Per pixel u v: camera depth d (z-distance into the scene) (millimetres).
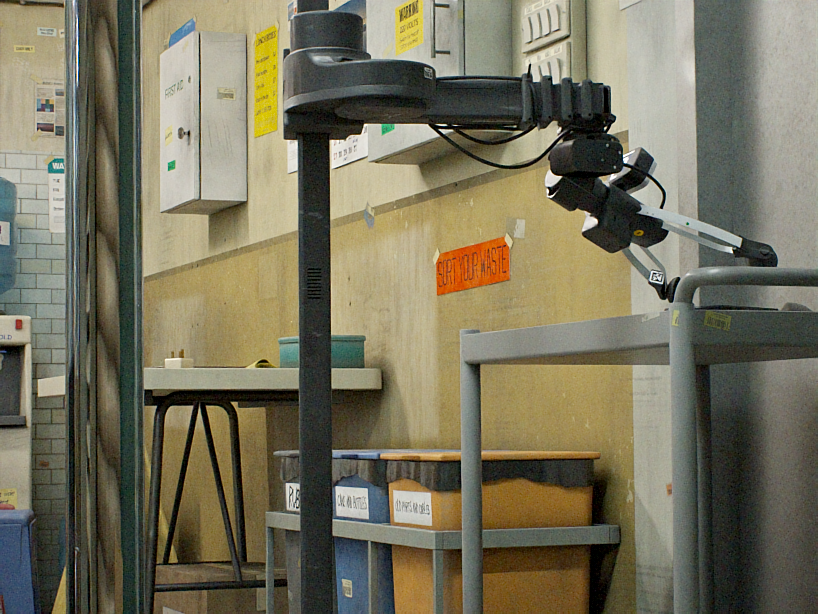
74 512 583
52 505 6189
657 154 3194
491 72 3702
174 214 5984
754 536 3005
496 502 3228
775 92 2968
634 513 3248
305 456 2240
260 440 5149
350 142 4529
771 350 2403
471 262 3883
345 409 4549
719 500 3035
